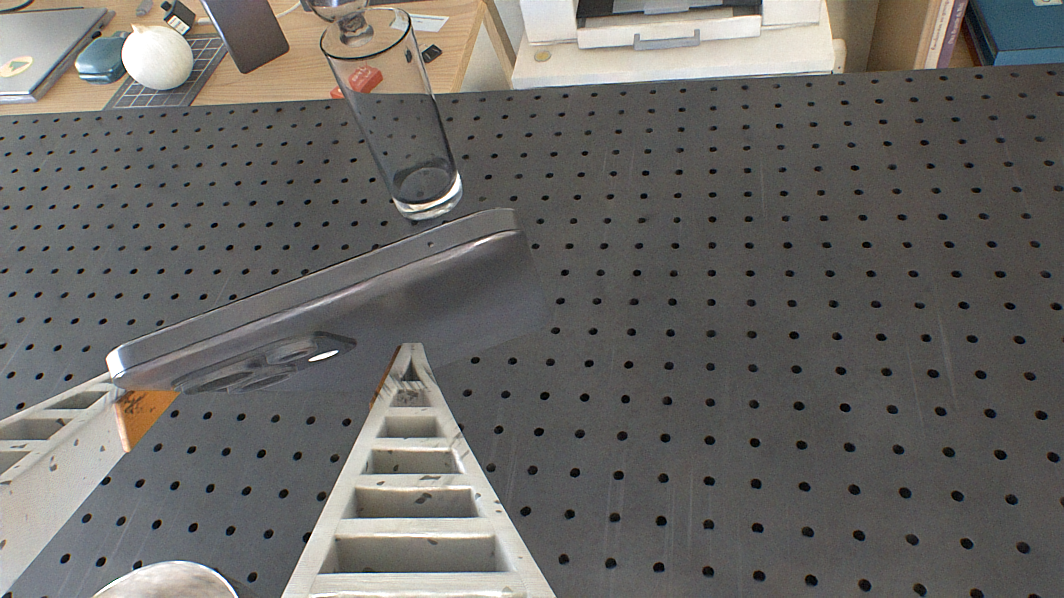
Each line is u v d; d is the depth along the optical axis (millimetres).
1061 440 405
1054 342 441
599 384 474
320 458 473
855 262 500
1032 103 565
